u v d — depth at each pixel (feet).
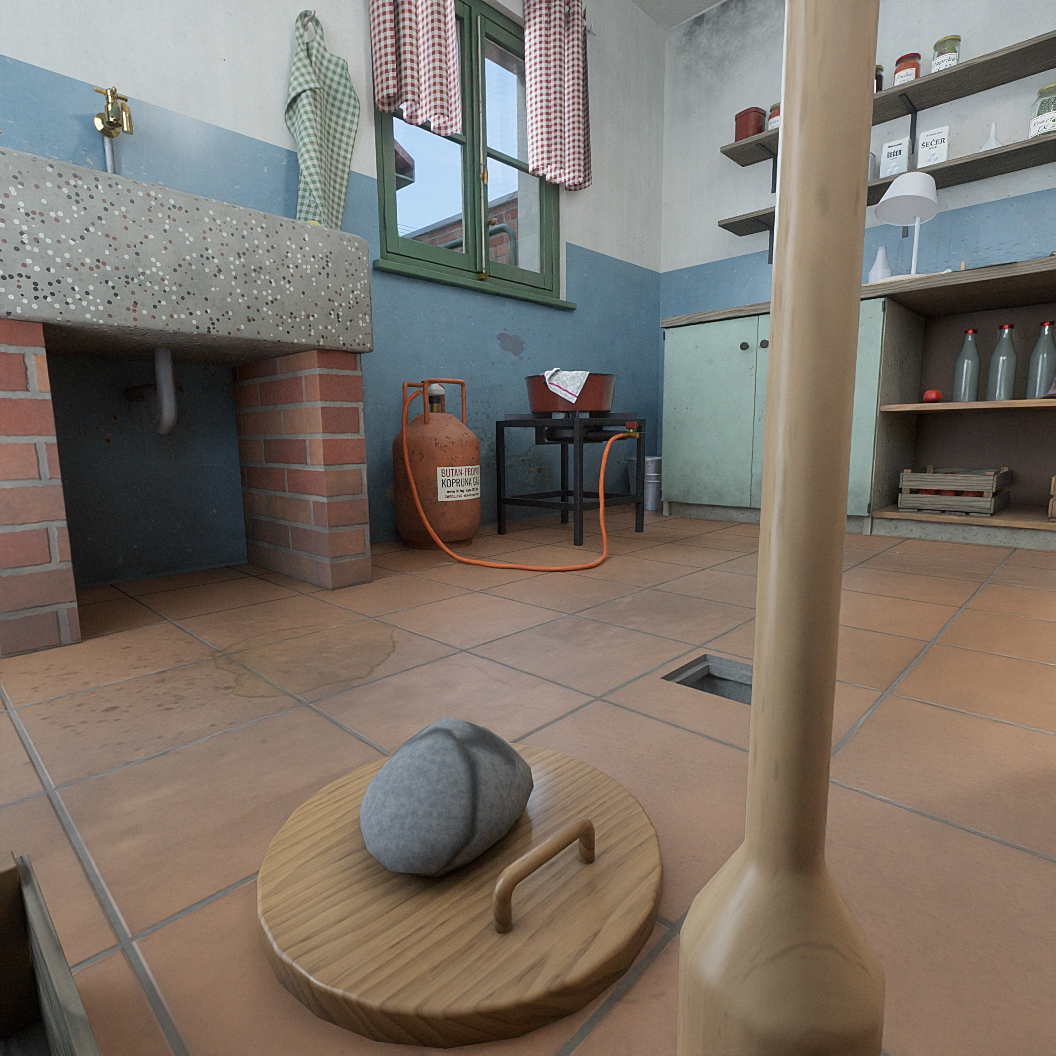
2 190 3.296
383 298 7.099
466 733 1.805
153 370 5.500
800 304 0.775
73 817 2.074
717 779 2.252
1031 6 7.347
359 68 6.622
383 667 3.384
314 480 5.055
